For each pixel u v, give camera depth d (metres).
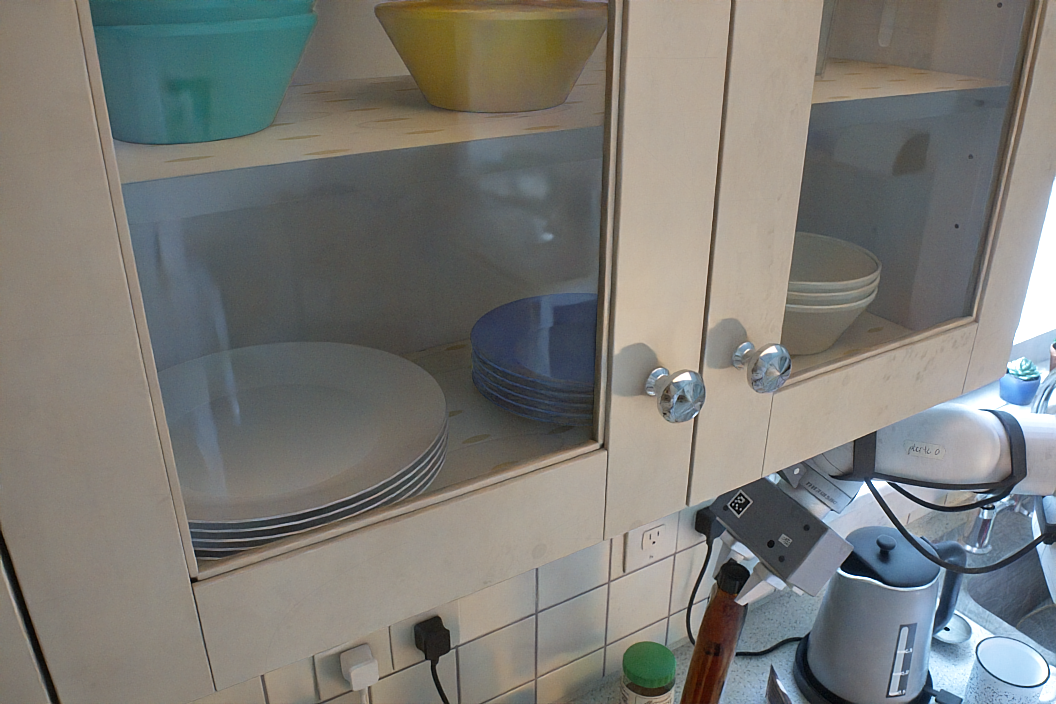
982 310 0.711
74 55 0.303
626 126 0.446
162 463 0.378
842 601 1.050
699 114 0.469
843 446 0.794
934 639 1.212
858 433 0.675
